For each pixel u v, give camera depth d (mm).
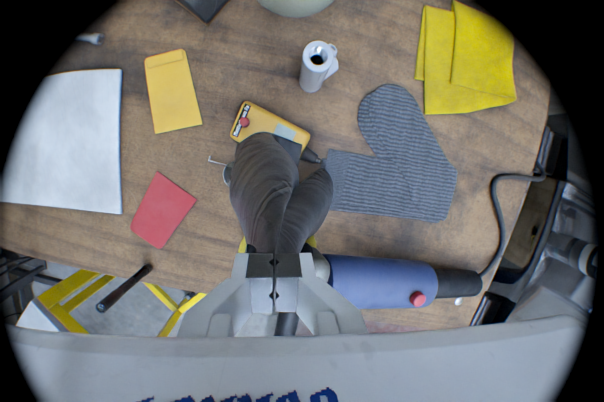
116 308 1482
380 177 398
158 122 368
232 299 83
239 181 237
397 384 51
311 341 60
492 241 446
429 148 386
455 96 361
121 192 399
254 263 97
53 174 378
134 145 379
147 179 396
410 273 352
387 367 54
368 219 427
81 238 422
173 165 391
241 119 343
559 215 408
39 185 382
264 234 124
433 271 370
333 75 358
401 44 345
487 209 427
